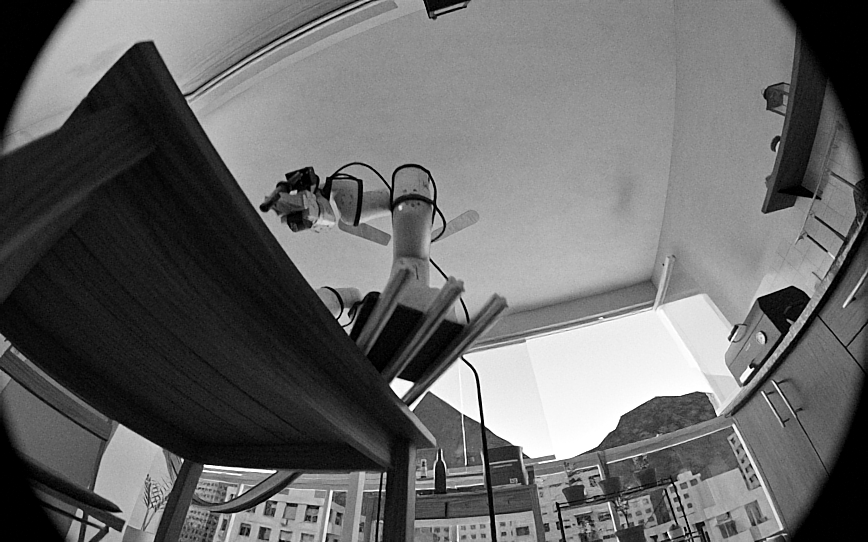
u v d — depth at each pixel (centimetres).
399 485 52.5
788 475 70.4
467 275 273.0
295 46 126.8
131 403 57.9
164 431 64.1
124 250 28.3
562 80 166.8
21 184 10.1
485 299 293.0
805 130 75.3
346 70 165.4
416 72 167.1
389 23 148.4
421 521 159.0
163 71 18.1
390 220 236.1
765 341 93.4
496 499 149.6
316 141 194.4
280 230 241.5
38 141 11.0
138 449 139.1
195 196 24.4
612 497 146.5
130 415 56.6
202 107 142.4
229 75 128.4
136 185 20.6
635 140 188.3
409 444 58.7
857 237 42.3
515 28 148.7
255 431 62.0
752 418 95.4
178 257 24.0
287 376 34.8
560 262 262.3
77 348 44.2
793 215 99.9
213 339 38.7
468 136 193.1
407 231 56.7
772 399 83.4
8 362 44.4
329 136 192.5
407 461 55.9
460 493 156.9
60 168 12.6
